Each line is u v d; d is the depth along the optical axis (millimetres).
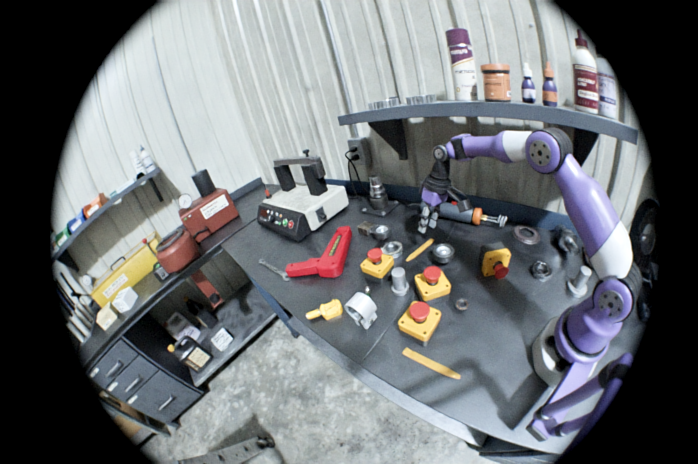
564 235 437
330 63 757
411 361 374
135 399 606
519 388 256
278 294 614
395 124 717
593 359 164
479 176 672
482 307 424
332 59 739
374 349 415
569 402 104
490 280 475
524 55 346
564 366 211
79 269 664
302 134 1148
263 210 981
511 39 340
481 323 394
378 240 723
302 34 722
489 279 479
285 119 1166
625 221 335
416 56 550
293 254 769
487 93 375
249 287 1744
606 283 150
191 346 1037
